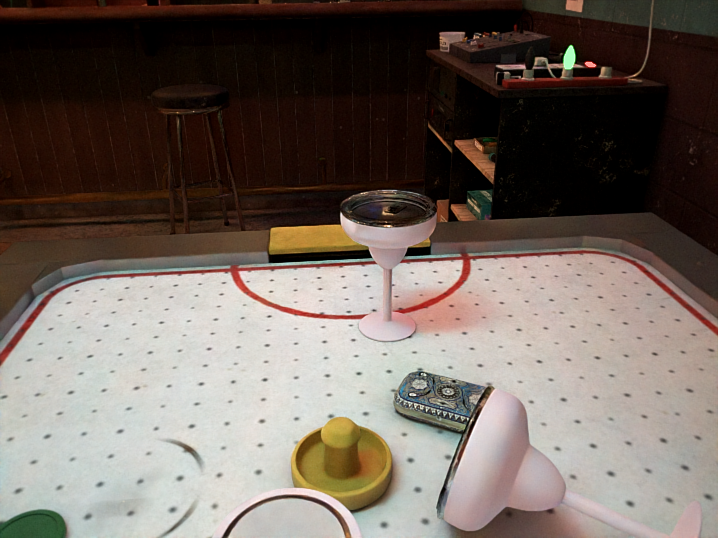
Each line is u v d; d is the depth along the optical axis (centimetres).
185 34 302.0
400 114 329.6
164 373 72.0
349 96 322.8
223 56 308.1
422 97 326.7
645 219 108.9
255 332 80.1
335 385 69.5
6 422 64.4
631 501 53.8
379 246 70.1
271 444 60.9
